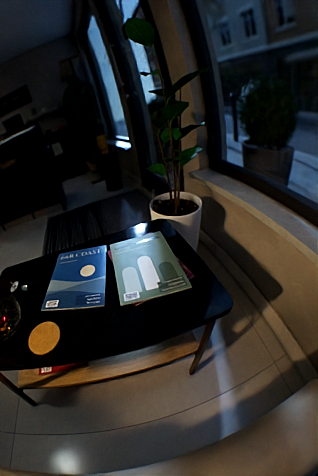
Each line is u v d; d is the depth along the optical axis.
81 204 2.368
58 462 0.508
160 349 0.576
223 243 0.846
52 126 3.417
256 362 0.446
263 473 0.086
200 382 0.534
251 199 0.533
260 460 0.102
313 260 0.243
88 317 0.503
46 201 2.408
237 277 0.743
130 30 0.372
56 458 0.523
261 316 0.553
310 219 0.295
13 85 2.998
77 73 2.863
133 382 0.664
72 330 0.488
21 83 2.982
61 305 0.569
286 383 0.309
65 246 1.704
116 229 1.604
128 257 0.612
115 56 1.421
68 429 0.605
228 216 0.752
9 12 1.420
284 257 0.409
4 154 2.100
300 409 0.107
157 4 0.523
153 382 0.628
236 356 0.517
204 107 0.724
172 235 0.619
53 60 2.744
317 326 0.245
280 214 0.400
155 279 0.495
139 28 0.352
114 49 1.367
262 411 0.313
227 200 0.729
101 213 1.958
